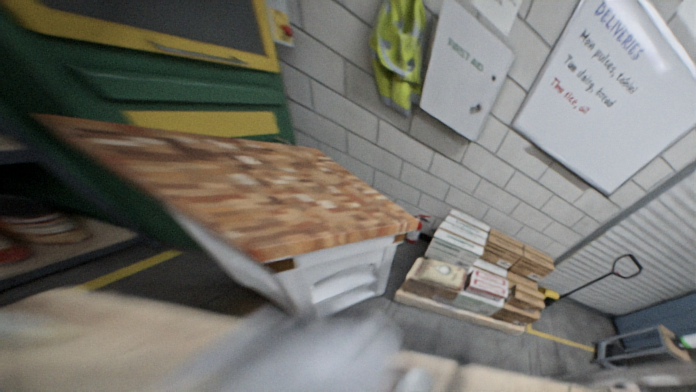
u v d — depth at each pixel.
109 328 0.343
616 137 1.298
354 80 1.177
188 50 0.726
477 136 1.349
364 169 1.618
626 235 1.917
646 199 1.583
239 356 0.082
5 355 0.285
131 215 0.963
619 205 1.703
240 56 0.853
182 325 0.386
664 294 2.677
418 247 2.109
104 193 0.860
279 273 0.679
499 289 1.537
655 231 1.866
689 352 2.086
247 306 1.115
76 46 0.571
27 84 0.566
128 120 0.710
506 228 2.007
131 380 0.074
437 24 0.982
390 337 1.390
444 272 1.390
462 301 1.577
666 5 0.888
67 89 0.589
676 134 1.260
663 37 0.955
